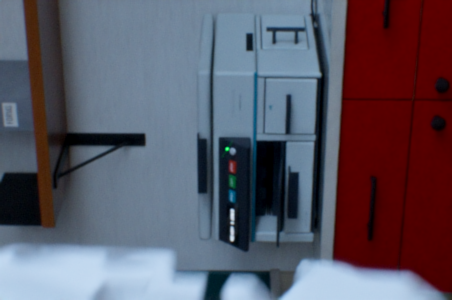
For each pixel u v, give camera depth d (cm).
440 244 260.6
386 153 249.6
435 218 257.3
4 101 277.0
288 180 262.5
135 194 320.9
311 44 267.7
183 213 323.7
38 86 272.4
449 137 247.5
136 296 11.0
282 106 255.5
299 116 256.7
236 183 261.2
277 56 260.7
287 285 325.2
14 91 280.2
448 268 263.7
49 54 280.6
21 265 11.3
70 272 11.1
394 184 253.2
